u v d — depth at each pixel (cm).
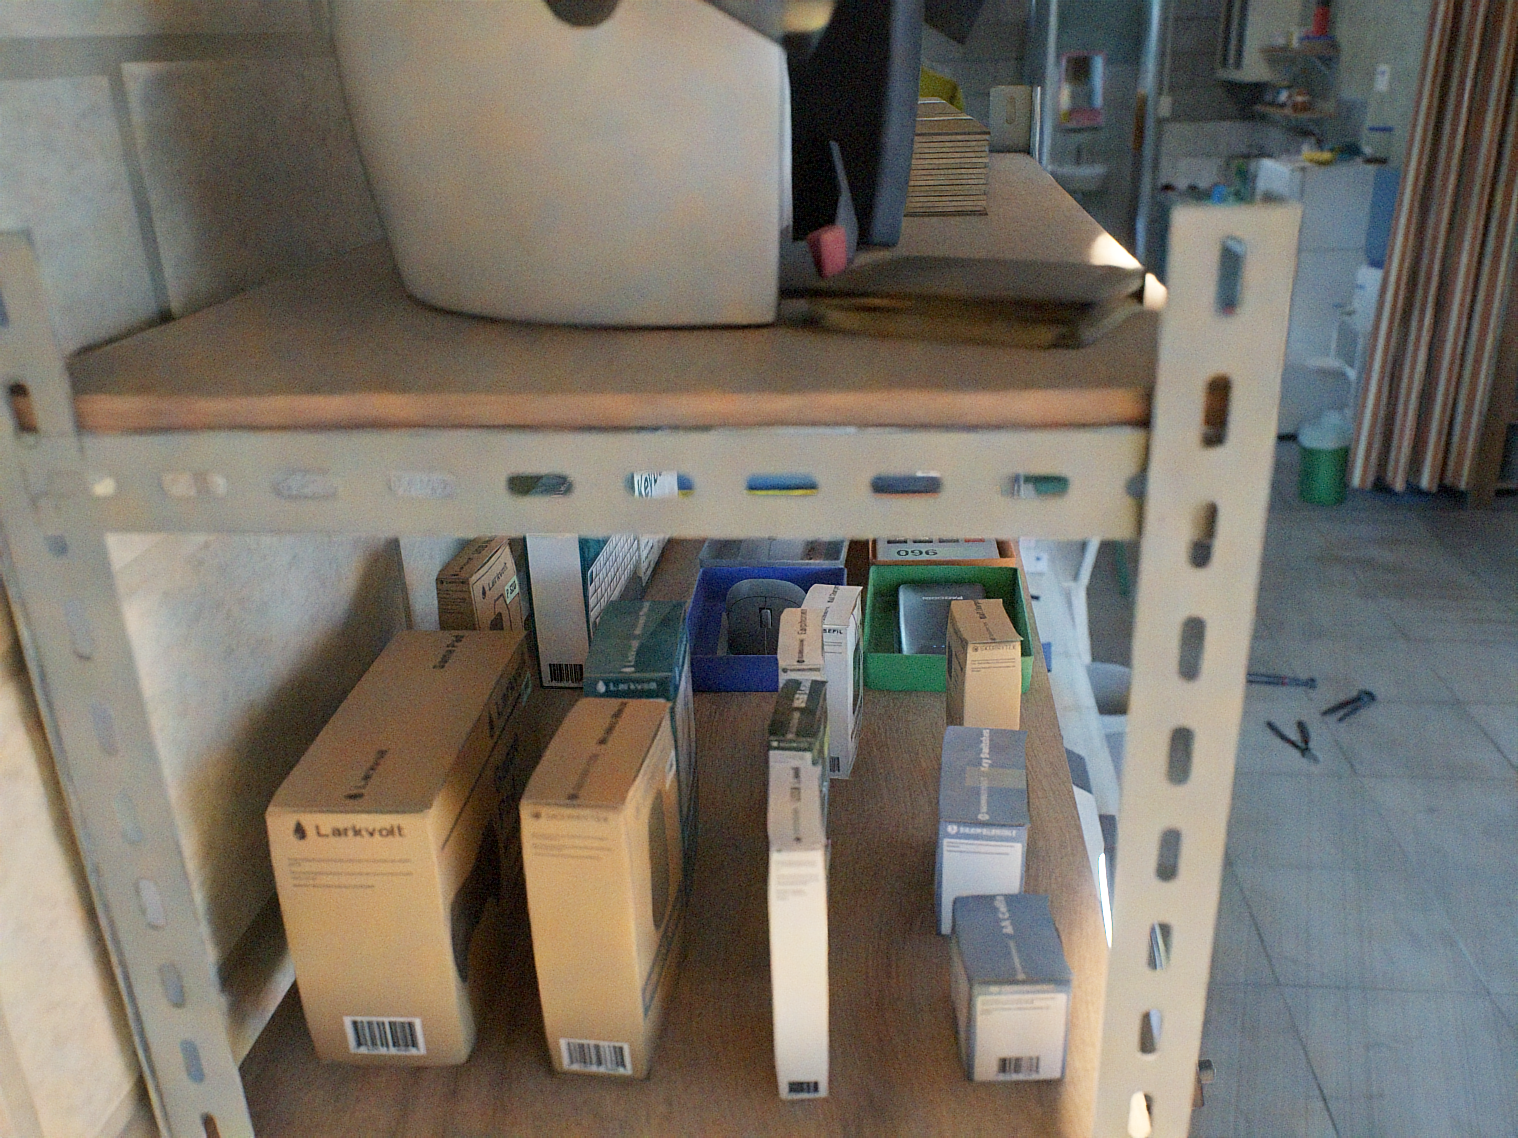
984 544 106.9
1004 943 55.2
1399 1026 246.9
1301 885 287.9
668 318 46.6
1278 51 680.6
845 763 77.4
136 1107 53.5
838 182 60.2
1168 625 39.5
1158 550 38.6
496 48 43.4
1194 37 786.9
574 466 39.8
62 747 46.0
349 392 40.1
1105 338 43.6
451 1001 55.5
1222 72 775.3
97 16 50.2
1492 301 461.1
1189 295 35.7
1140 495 527.3
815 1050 53.4
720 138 43.1
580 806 50.6
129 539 52.5
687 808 66.7
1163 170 816.9
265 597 63.6
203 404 40.5
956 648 74.1
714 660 87.5
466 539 93.1
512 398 39.4
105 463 41.4
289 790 53.7
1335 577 444.7
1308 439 502.3
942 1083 55.3
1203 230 35.0
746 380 39.9
